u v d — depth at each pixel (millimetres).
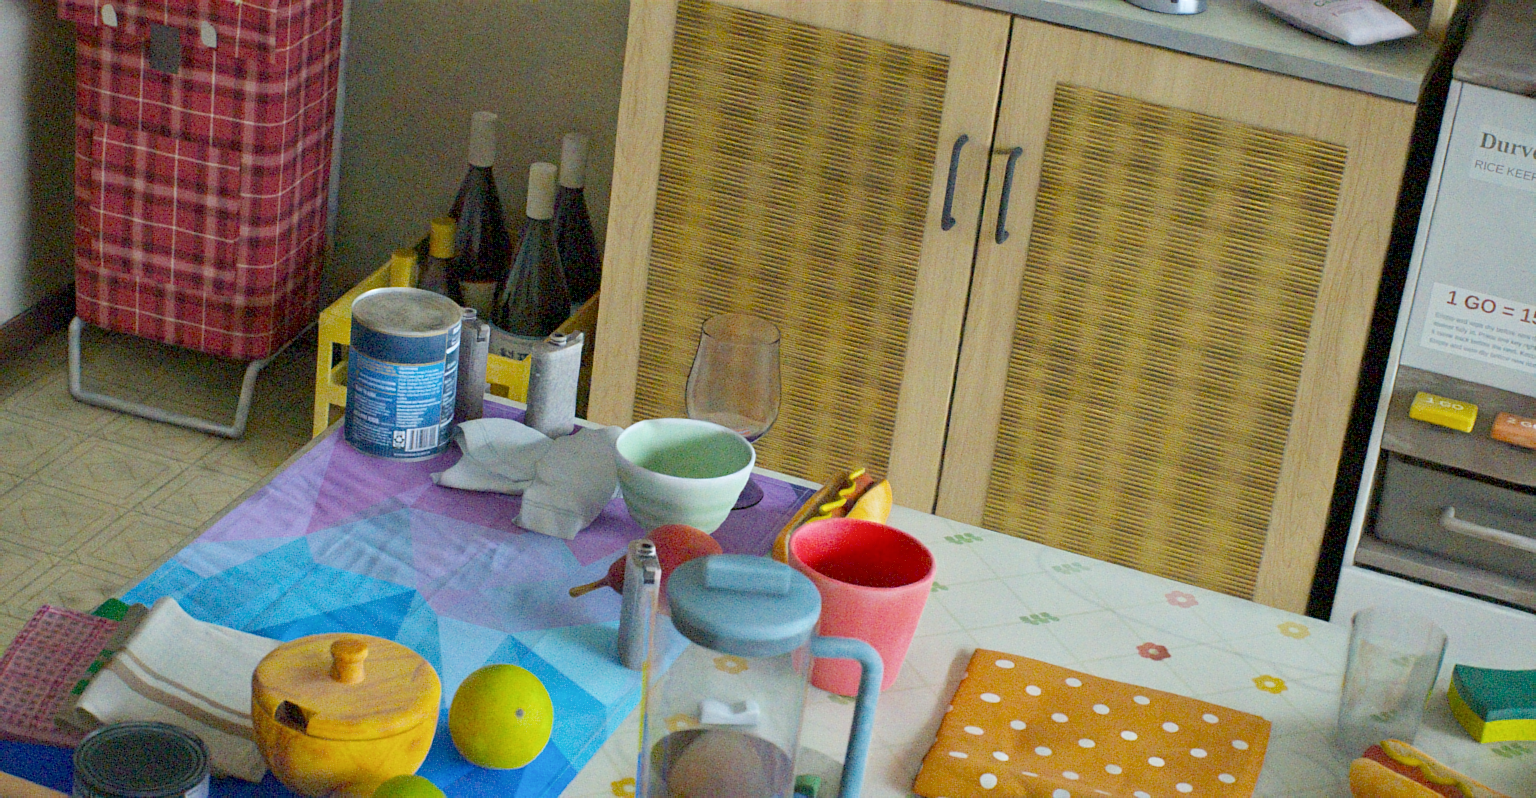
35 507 3682
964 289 3384
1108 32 3204
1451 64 3425
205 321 3878
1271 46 3155
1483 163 3112
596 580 2213
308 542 2212
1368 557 3318
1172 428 3352
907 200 3365
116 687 1935
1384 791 2010
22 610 3451
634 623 2082
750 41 3362
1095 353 3352
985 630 2217
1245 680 2195
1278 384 3289
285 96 3749
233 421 3966
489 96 3993
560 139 3978
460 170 4049
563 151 3873
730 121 3407
